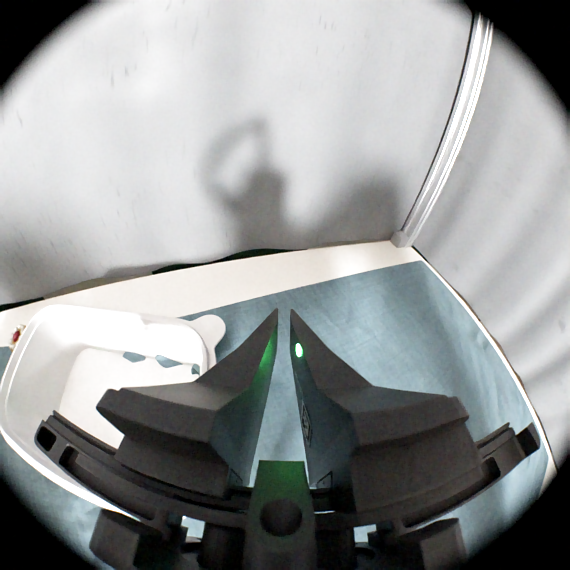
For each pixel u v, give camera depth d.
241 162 0.189
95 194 0.135
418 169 0.263
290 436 0.130
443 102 0.166
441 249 0.318
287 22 0.082
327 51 0.109
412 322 0.230
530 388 0.134
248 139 0.173
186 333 0.118
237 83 0.123
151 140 0.133
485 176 0.191
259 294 0.232
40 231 0.123
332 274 0.275
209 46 0.083
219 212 0.217
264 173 0.210
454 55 0.094
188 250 0.236
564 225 0.080
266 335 0.076
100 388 0.121
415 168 0.259
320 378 0.052
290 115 0.163
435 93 0.153
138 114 0.109
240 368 0.056
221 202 0.210
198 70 0.097
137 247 0.200
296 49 0.106
